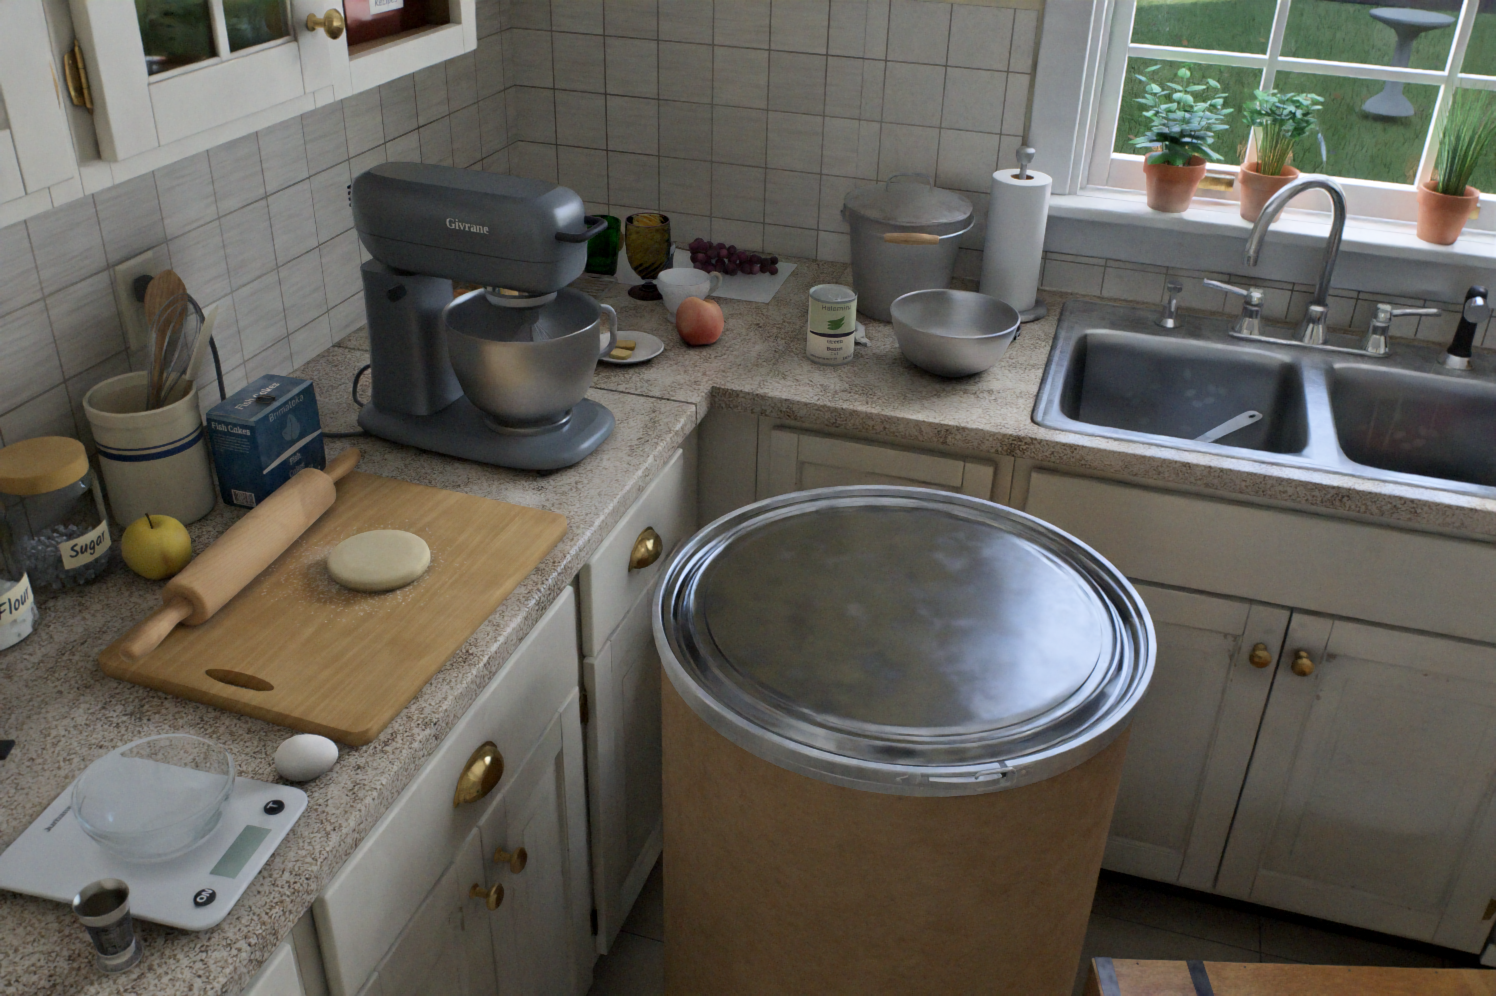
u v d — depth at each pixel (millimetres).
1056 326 2258
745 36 2364
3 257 1453
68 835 1123
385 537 1519
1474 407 2113
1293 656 1936
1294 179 2168
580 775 1774
